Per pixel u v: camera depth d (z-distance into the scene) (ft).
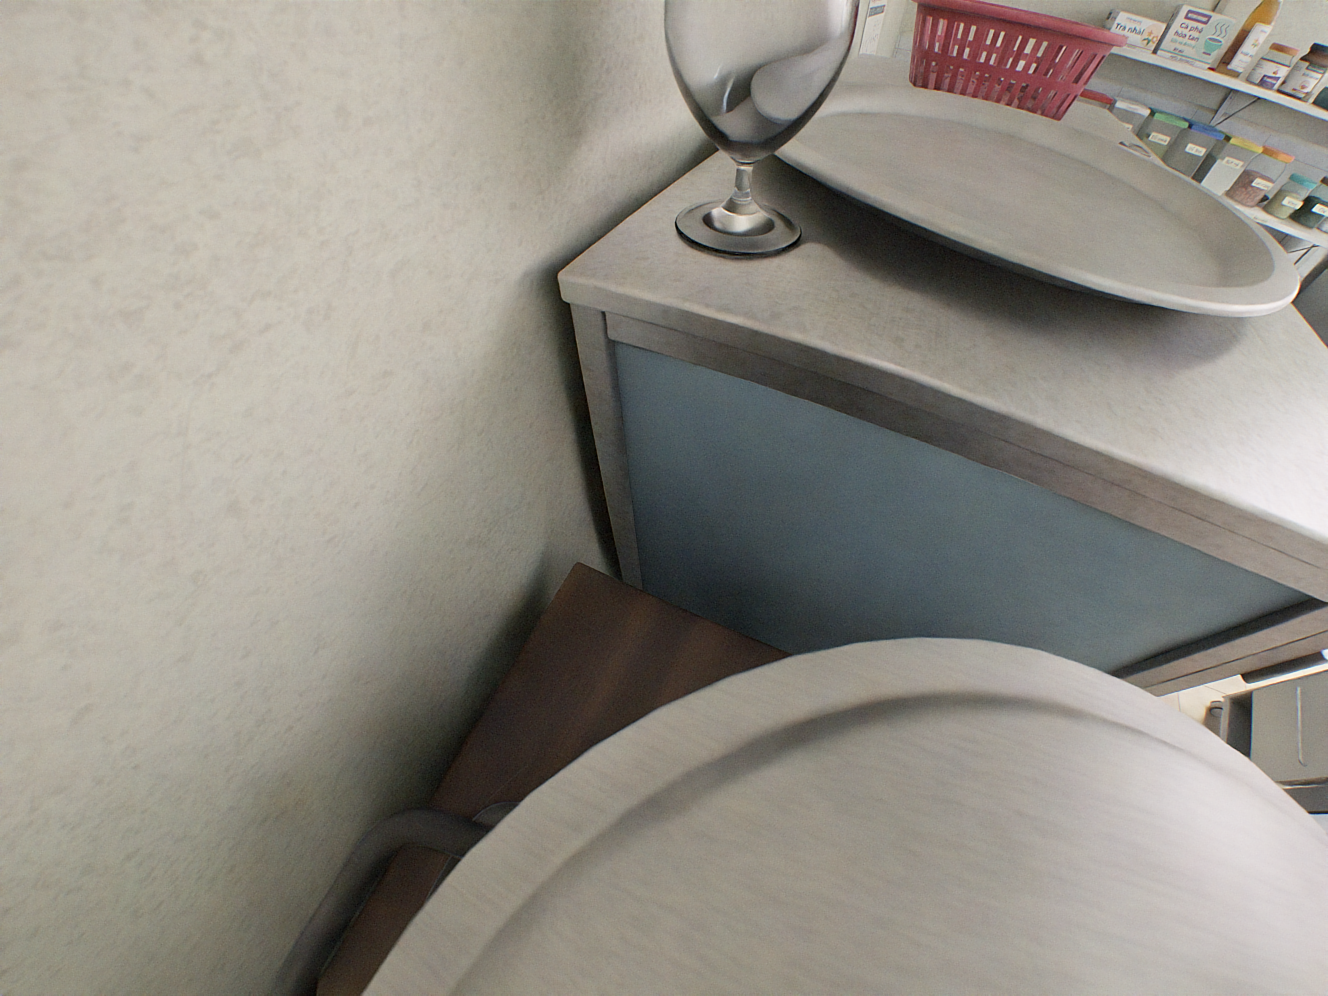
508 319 0.710
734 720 0.308
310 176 0.361
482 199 0.561
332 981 0.603
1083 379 0.562
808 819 0.222
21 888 0.283
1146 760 0.233
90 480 0.286
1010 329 0.620
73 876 0.323
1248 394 0.568
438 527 0.733
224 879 0.495
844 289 0.655
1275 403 0.559
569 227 0.755
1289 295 0.618
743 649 0.974
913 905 0.180
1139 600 0.685
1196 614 0.644
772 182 0.898
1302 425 0.533
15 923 0.281
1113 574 0.672
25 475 0.248
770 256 0.704
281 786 0.557
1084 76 1.256
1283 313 0.739
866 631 1.201
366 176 0.410
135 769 0.366
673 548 1.304
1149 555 0.610
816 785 0.237
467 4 0.414
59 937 0.316
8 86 0.179
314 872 0.665
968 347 0.587
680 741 0.300
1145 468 0.481
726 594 1.393
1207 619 0.640
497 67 0.486
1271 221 3.384
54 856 0.306
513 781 0.813
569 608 1.020
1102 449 0.494
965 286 0.683
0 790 0.264
